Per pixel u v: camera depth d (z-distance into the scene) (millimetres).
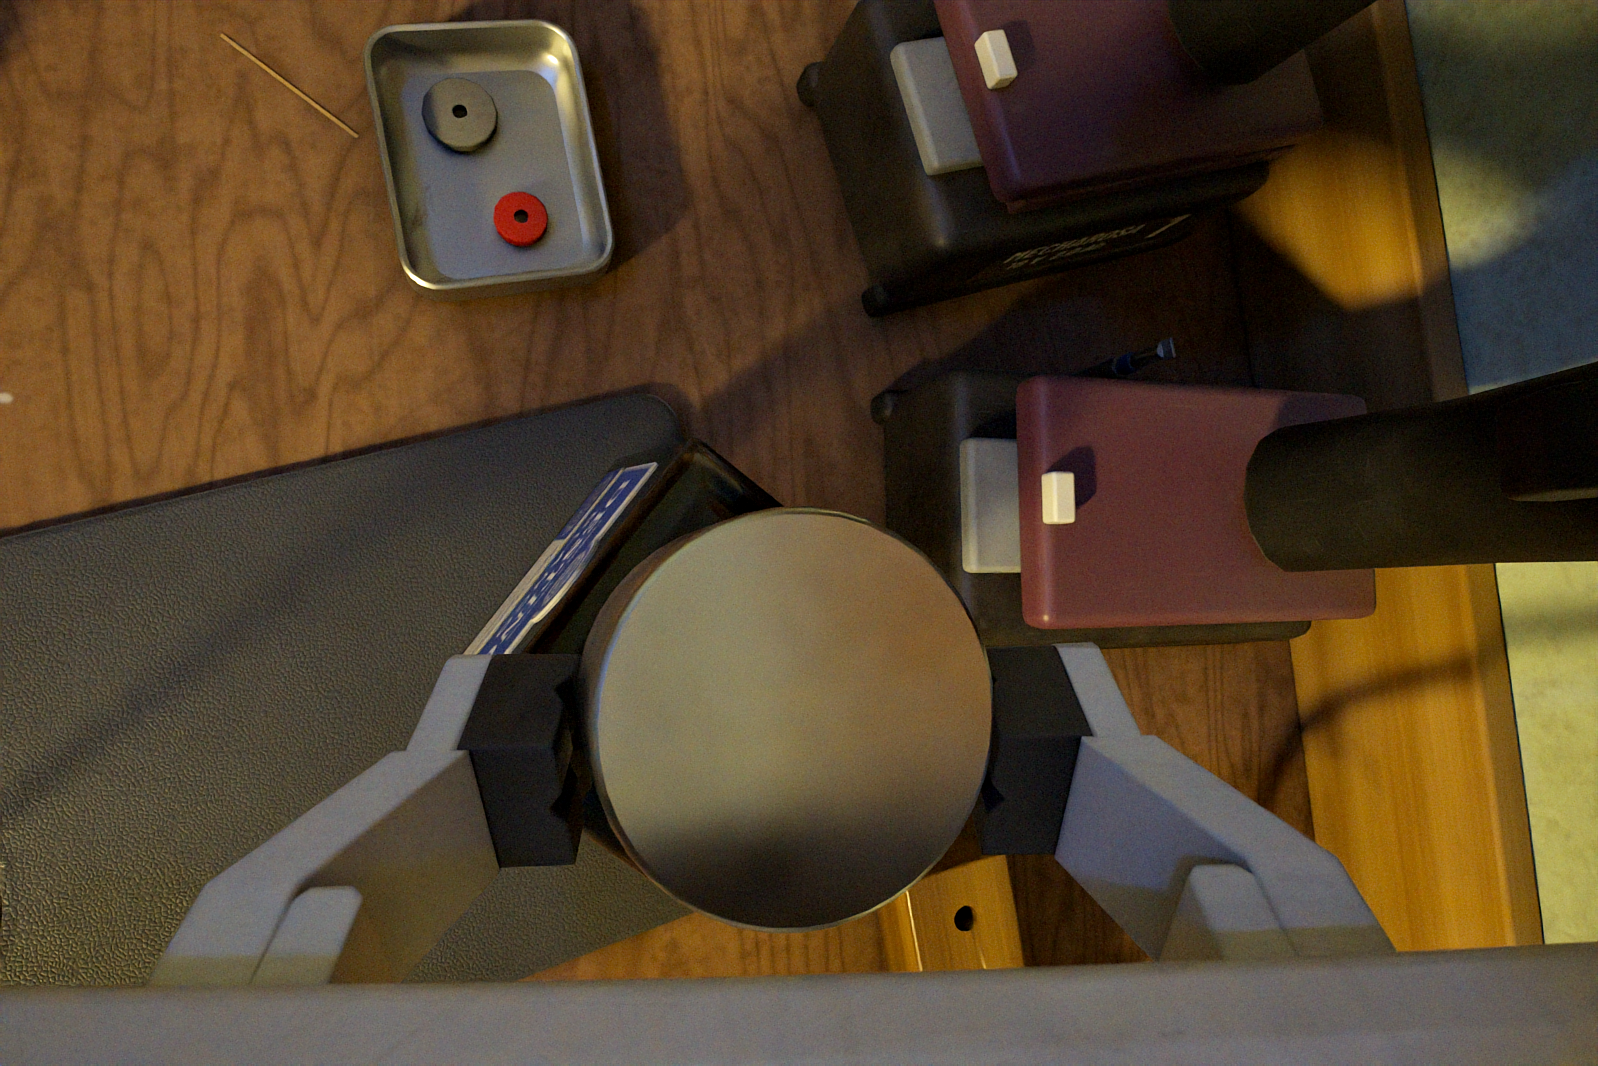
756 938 268
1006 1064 55
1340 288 290
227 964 69
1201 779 86
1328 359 297
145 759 224
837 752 87
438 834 89
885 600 90
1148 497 228
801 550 88
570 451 258
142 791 223
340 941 71
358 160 249
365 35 252
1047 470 221
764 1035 57
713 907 83
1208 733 317
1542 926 266
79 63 231
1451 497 177
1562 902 260
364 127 250
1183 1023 57
